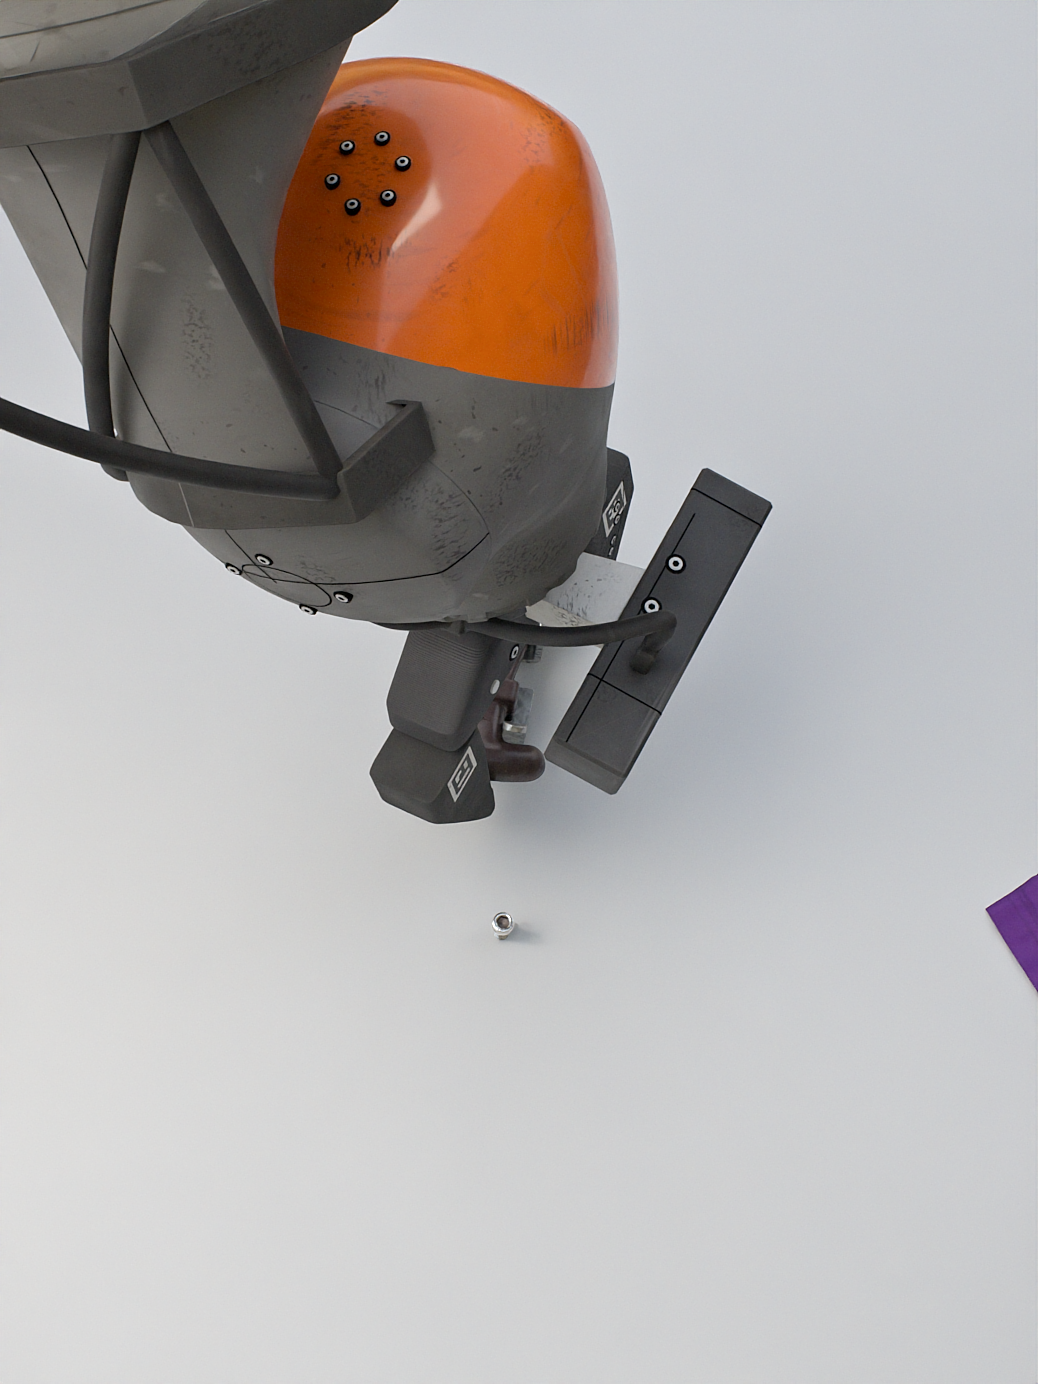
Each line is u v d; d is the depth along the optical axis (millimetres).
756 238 1015
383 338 589
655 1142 869
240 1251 852
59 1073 877
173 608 948
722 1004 888
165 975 891
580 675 938
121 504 965
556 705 933
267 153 516
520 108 596
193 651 941
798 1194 861
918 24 1063
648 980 892
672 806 918
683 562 761
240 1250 852
